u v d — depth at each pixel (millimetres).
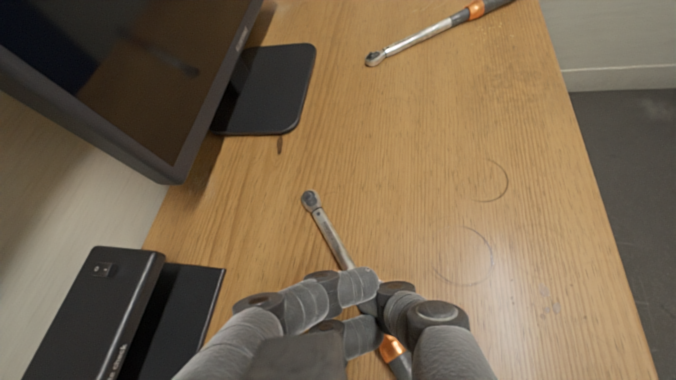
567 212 310
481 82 418
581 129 1150
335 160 399
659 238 919
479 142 371
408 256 319
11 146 268
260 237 364
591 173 325
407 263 315
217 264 357
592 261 283
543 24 450
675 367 769
